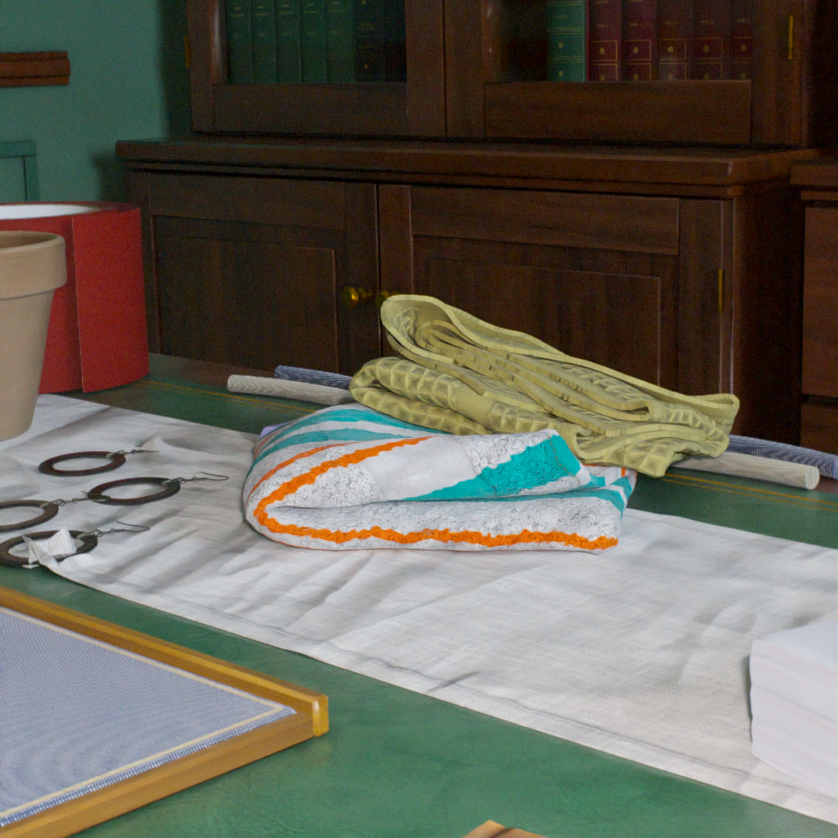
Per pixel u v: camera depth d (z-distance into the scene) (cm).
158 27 287.6
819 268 191.2
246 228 255.9
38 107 273.0
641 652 56.2
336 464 67.4
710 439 77.6
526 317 221.3
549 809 45.1
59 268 88.2
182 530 71.9
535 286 219.5
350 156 237.0
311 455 68.1
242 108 272.1
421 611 60.6
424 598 62.2
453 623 59.5
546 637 57.8
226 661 53.1
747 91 209.6
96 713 50.3
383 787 46.7
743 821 44.1
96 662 54.5
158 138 274.2
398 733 50.3
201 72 277.3
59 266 88.2
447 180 227.0
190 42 277.9
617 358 212.5
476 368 77.6
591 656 55.9
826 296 191.2
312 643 57.7
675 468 80.5
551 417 74.4
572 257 215.2
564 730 50.0
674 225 203.3
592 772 47.3
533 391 75.3
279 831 44.2
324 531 67.2
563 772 47.4
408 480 67.1
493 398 73.2
